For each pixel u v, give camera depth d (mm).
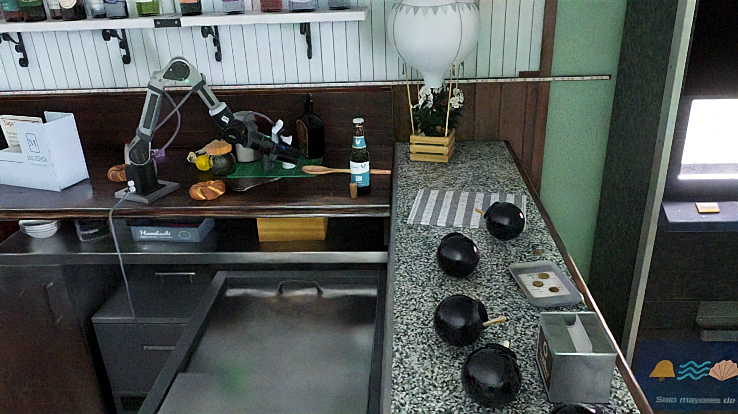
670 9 1609
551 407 931
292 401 1278
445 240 1286
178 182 1919
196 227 1840
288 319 1589
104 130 2233
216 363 1432
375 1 2000
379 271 1760
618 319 2032
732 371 1965
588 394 926
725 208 1691
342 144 2200
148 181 1802
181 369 1408
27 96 2183
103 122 2220
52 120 1933
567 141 2165
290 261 1789
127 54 2120
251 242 1845
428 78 1904
